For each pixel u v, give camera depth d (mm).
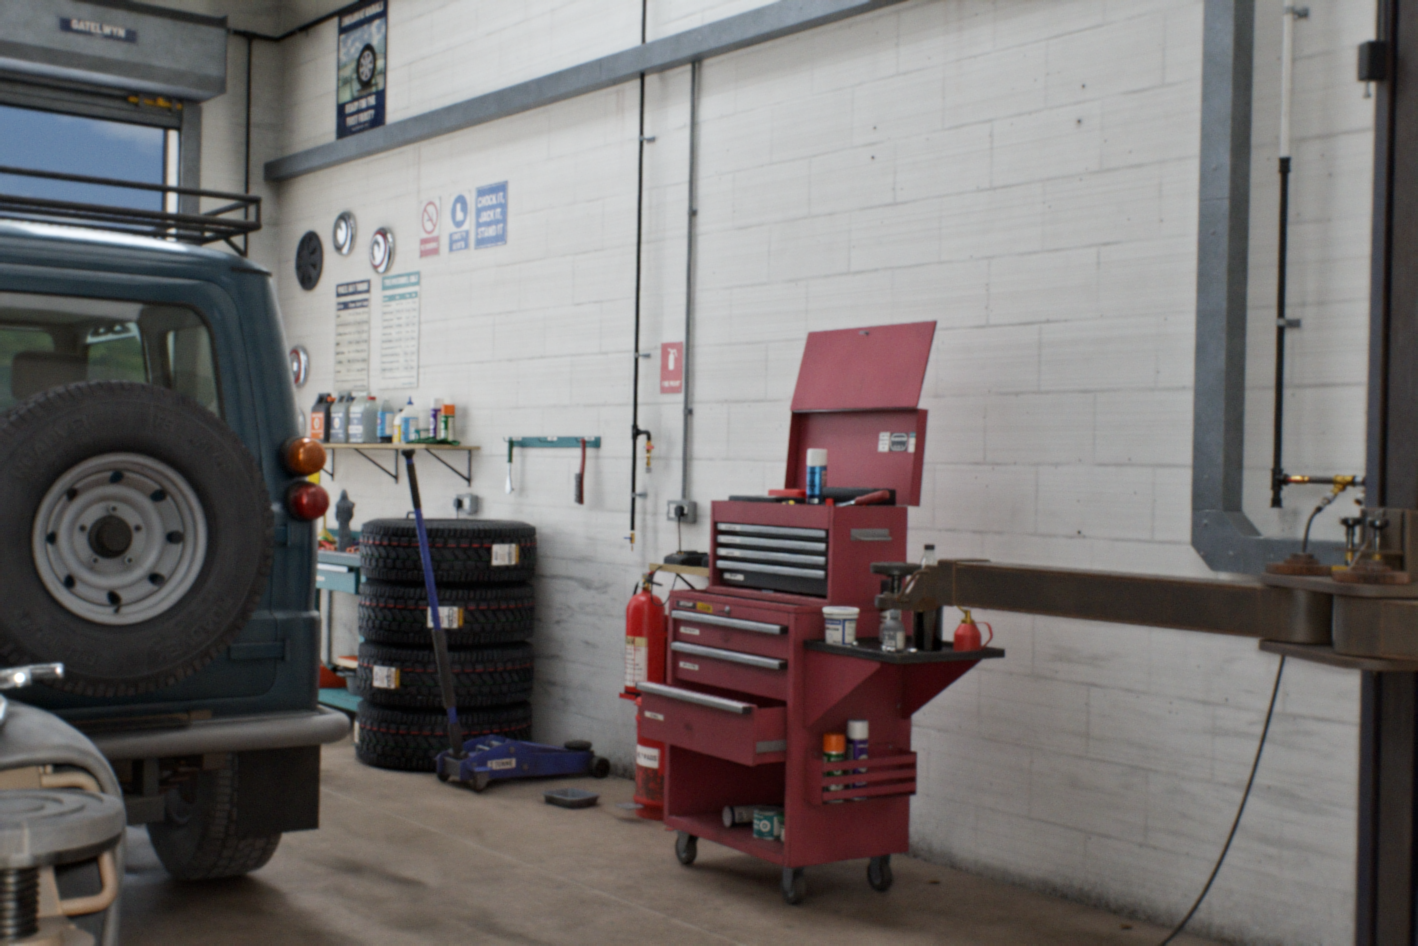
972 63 5633
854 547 5194
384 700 7227
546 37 7723
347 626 9225
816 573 5219
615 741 7201
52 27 8771
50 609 3981
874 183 5996
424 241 8602
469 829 6092
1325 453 4585
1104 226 5188
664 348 6965
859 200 6056
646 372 7067
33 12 8712
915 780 5217
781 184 6398
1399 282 3036
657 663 6811
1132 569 5084
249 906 4983
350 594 9203
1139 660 5058
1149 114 5062
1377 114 3116
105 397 4045
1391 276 3135
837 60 6161
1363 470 4497
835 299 6148
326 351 9487
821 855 5122
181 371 9602
